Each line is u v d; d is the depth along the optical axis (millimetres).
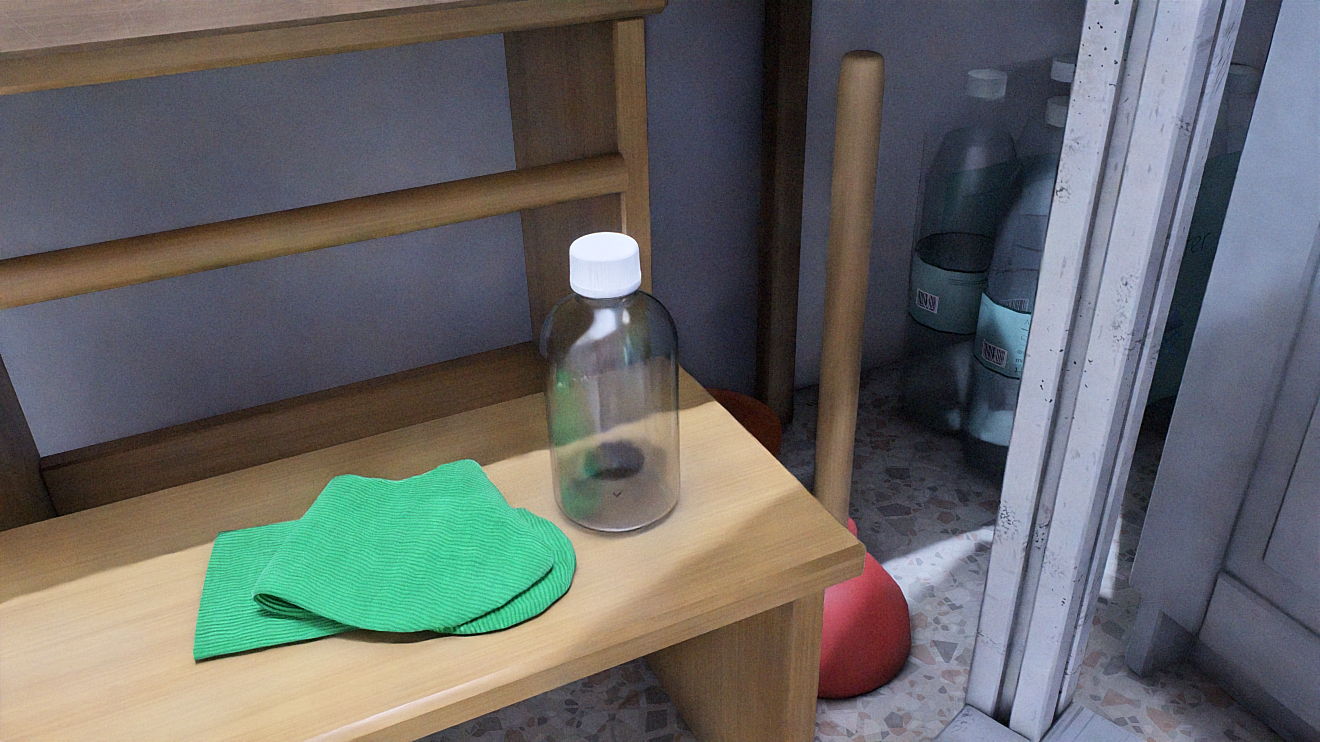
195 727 404
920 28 935
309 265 790
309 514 478
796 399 1052
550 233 714
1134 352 412
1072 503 447
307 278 794
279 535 495
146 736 400
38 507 647
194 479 724
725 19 848
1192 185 393
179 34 342
